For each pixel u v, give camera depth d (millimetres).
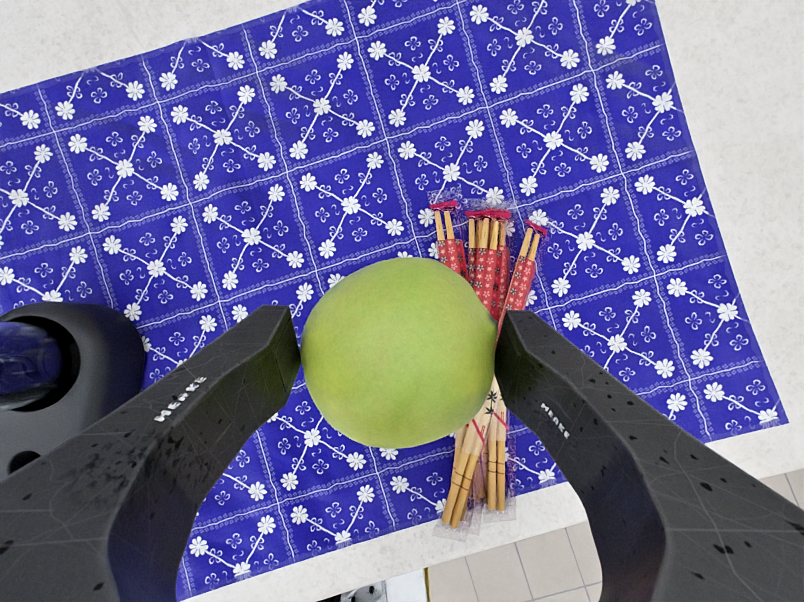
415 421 87
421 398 84
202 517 232
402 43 233
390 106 232
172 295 235
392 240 230
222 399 76
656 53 228
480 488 203
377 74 233
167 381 73
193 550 231
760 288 224
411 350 83
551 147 229
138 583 51
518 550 1106
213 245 234
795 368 222
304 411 230
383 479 228
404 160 231
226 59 237
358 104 233
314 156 233
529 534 226
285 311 98
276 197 234
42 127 240
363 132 233
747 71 227
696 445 65
